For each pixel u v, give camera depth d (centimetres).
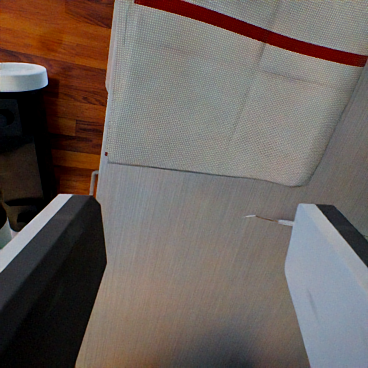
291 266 7.2
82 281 5.8
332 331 5.1
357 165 32.0
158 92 23.8
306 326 6.2
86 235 6.0
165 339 39.3
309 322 6.1
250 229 33.3
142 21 21.3
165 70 23.1
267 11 22.7
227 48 23.4
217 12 22.1
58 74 104.7
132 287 34.0
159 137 25.5
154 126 25.0
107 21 100.2
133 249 31.5
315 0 22.9
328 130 27.6
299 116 26.8
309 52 24.7
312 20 23.6
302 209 6.7
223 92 25.0
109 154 25.6
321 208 6.6
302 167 28.8
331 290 5.2
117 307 35.0
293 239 7.2
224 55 23.6
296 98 26.2
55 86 106.3
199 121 25.8
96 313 34.8
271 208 32.5
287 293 39.7
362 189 33.7
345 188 33.2
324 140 28.0
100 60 105.2
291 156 28.2
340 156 31.0
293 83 25.7
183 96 24.5
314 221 6.0
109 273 32.4
